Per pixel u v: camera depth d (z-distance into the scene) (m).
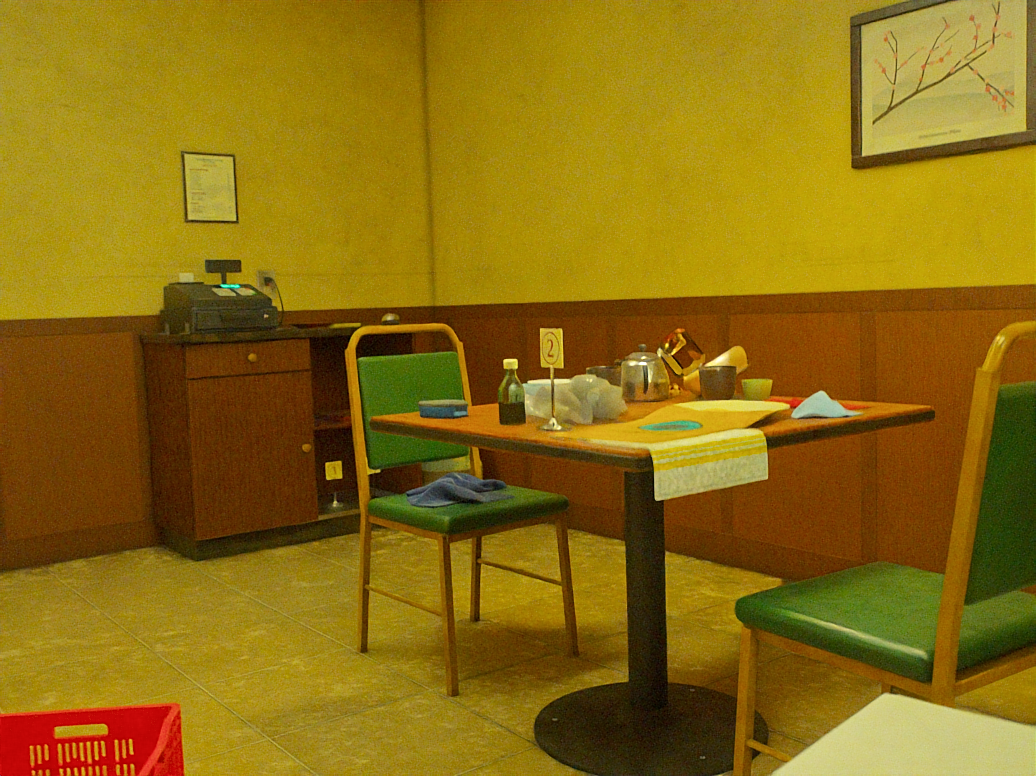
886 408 2.225
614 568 3.829
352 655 2.960
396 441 2.981
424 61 5.185
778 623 1.741
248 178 4.650
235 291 4.285
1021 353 2.884
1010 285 2.893
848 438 3.356
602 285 4.254
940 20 2.993
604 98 4.161
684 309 3.888
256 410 4.188
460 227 5.042
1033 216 2.835
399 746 2.334
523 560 3.994
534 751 2.284
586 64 4.231
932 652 1.521
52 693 2.738
